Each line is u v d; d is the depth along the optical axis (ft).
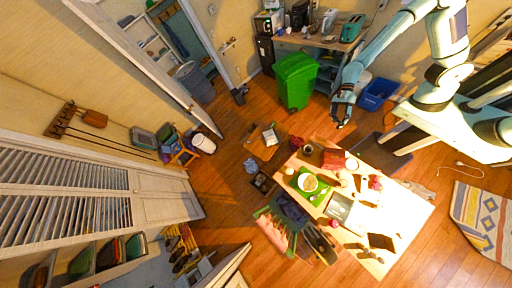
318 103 6.691
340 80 5.830
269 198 5.438
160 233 4.939
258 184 5.508
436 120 1.922
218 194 6.300
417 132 2.906
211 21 5.667
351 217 2.397
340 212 2.529
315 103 6.754
